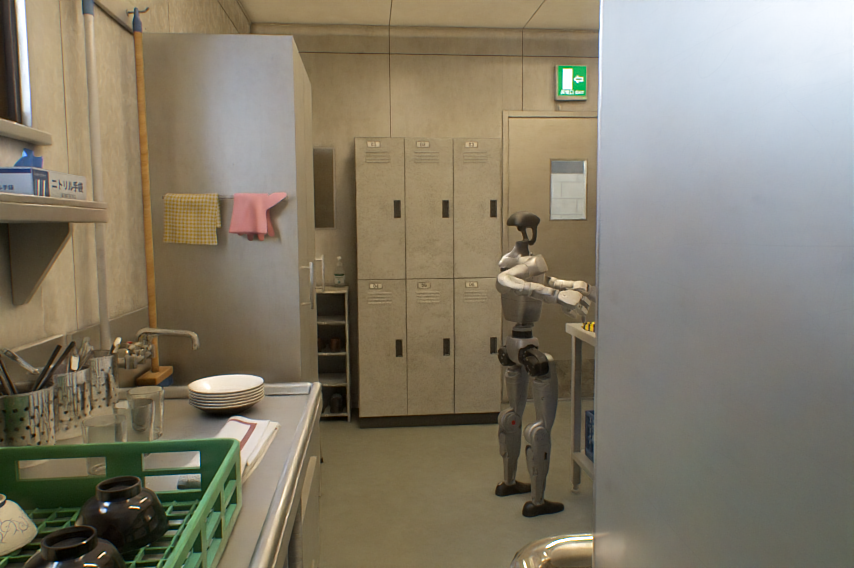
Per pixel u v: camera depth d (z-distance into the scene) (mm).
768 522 228
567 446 3671
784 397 218
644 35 322
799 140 208
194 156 2154
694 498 280
